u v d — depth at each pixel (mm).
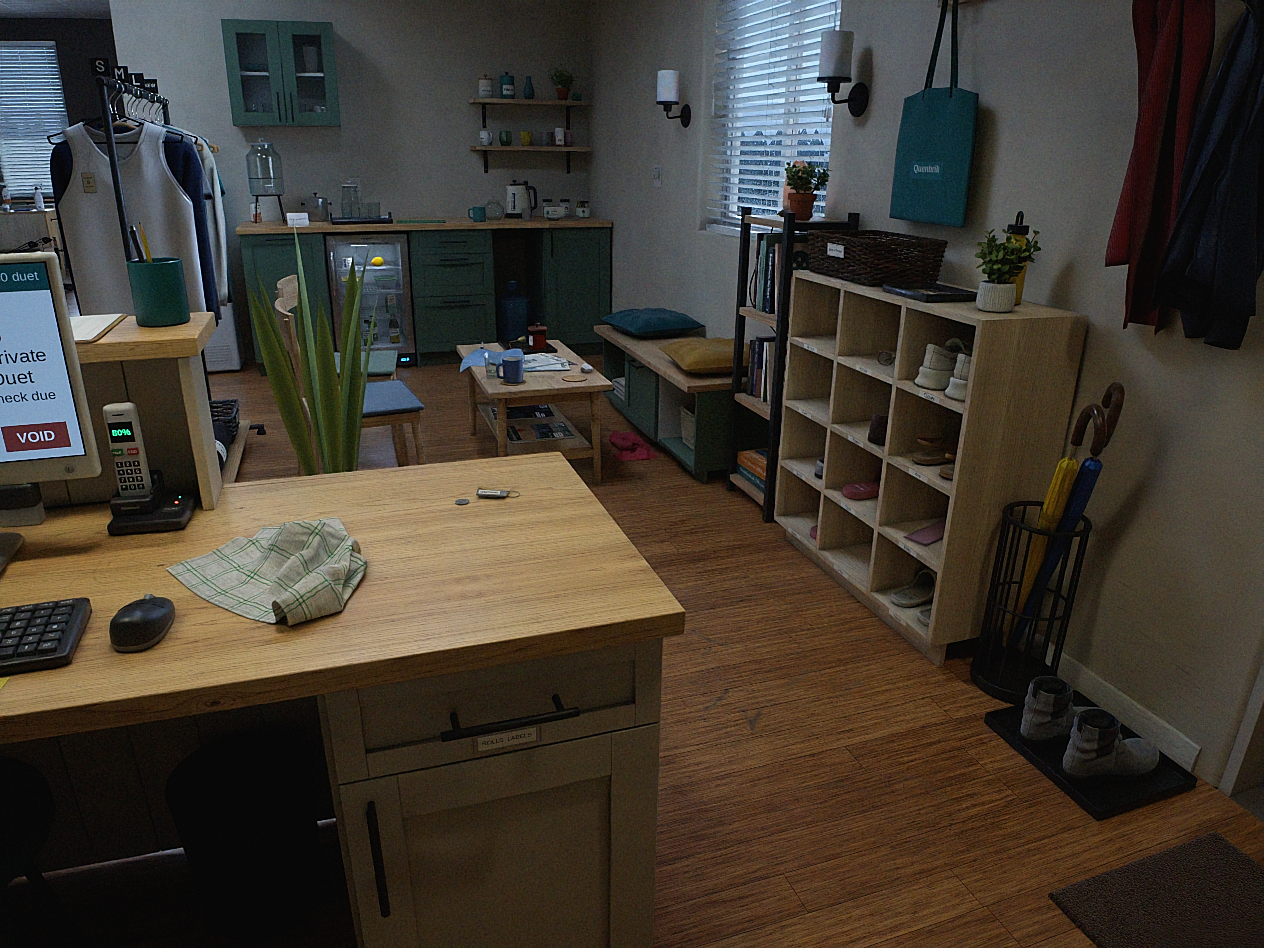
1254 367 1671
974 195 2385
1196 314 1716
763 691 2190
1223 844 1669
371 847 1006
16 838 1046
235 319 5225
